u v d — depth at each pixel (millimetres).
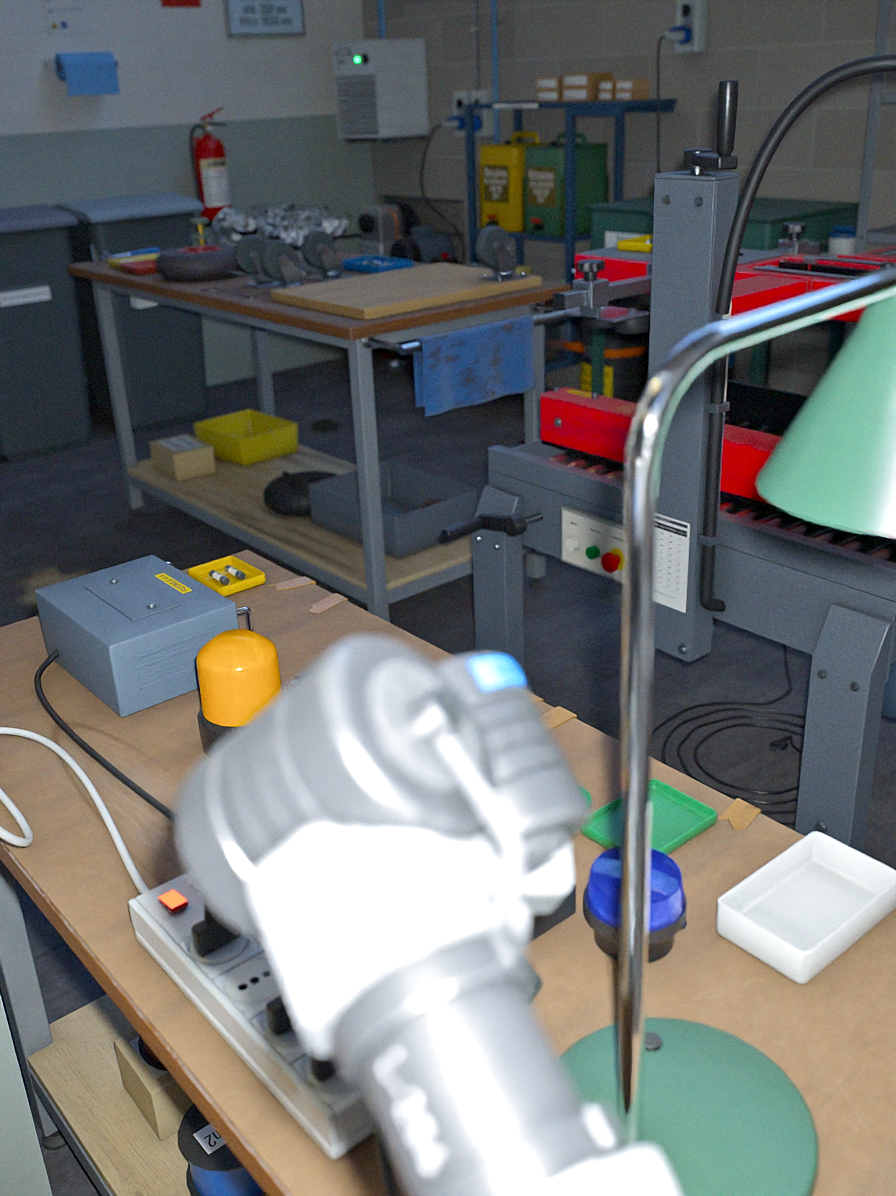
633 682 535
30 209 4497
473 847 335
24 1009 1503
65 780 1099
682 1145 670
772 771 2390
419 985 303
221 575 1508
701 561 1887
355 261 3367
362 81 5299
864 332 608
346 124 5497
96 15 4818
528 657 2899
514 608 2344
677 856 957
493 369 2717
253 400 5360
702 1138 674
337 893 313
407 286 2869
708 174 1672
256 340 4077
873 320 602
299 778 331
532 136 4774
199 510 3540
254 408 5227
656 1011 801
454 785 340
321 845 321
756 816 1003
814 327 4197
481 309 2778
